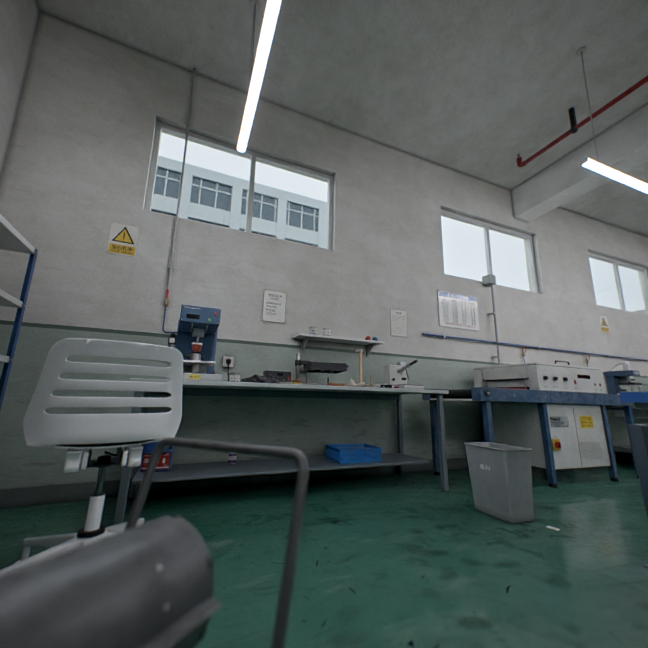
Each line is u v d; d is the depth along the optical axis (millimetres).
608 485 3077
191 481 2557
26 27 2640
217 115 3257
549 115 3650
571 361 4673
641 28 2847
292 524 561
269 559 1477
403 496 2486
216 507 2154
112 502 2240
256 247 3148
